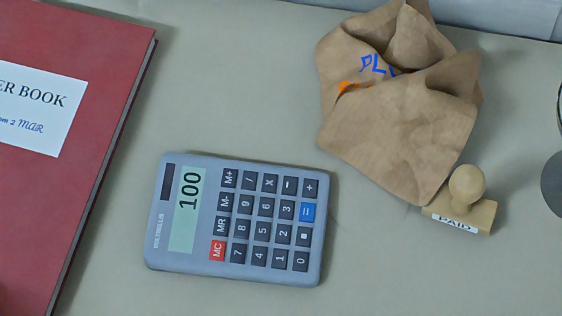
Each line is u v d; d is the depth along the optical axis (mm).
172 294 895
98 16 984
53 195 911
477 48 984
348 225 916
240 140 952
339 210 922
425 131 908
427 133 910
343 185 931
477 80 970
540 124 950
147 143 953
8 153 929
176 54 990
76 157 925
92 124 938
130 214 926
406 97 887
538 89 965
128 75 957
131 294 896
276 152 946
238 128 957
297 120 958
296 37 994
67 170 920
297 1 1015
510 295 886
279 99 968
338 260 903
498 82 969
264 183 915
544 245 903
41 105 947
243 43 993
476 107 903
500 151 941
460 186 847
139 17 1008
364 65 941
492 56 980
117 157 948
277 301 890
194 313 888
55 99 949
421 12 953
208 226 900
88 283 901
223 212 906
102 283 900
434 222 915
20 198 911
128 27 978
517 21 974
